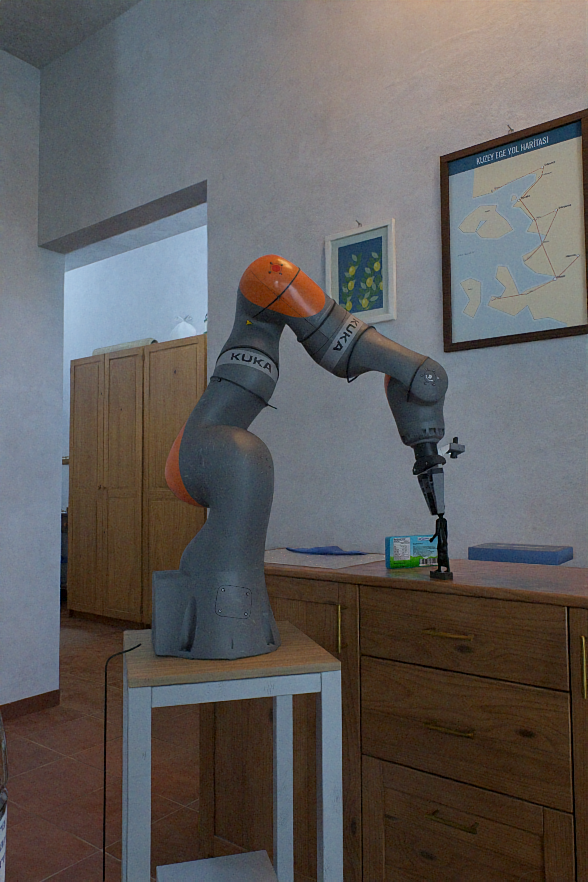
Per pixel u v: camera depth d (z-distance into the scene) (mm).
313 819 1593
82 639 4547
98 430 5128
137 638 1416
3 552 3030
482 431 1817
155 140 2718
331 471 2116
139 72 2801
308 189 2222
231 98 2461
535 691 1283
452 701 1385
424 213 1954
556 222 1714
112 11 2876
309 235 2211
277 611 1687
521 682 1301
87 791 2311
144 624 4727
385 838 1474
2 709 2985
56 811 2172
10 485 3069
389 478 1987
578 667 1238
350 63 2139
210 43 2543
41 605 3166
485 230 1831
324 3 2214
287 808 1525
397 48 2034
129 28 2855
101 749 2673
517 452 1756
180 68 2642
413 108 1991
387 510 1987
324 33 2209
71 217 3061
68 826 2076
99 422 5115
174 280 5477
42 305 3236
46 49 3126
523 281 1760
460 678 1377
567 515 1672
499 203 1810
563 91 1723
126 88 2850
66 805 2211
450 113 1916
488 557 1370
